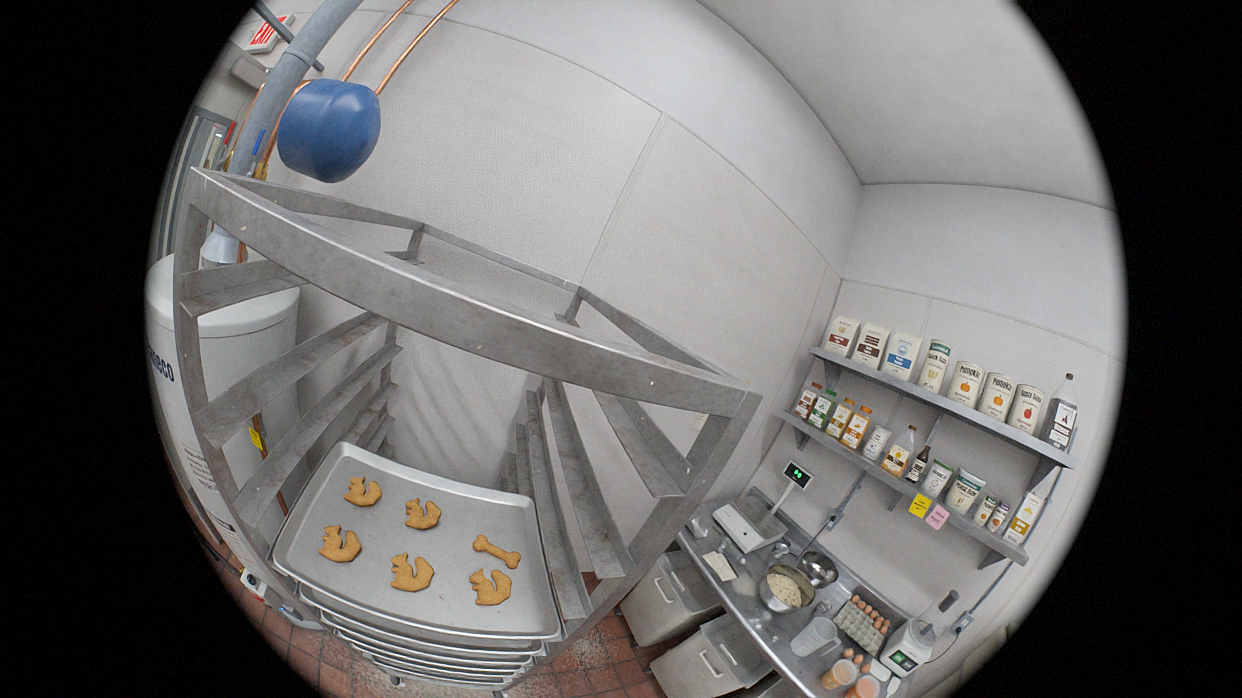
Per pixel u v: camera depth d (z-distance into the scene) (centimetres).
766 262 112.8
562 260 80.4
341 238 8.1
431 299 9.9
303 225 6.2
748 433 136.3
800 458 129.3
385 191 53.6
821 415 111.7
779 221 111.4
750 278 110.8
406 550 23.2
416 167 56.1
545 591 29.0
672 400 16.0
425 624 13.1
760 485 143.3
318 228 7.2
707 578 74.7
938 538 42.3
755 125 95.8
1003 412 33.7
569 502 101.5
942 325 80.2
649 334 33.7
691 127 85.7
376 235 55.5
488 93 58.3
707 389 17.0
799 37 67.2
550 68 62.8
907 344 84.5
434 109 52.9
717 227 98.9
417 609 14.9
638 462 21.7
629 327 39.1
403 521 27.8
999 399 36.6
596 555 21.4
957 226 75.5
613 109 74.3
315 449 51.1
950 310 77.2
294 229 5.8
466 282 70.5
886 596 45.2
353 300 8.2
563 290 82.6
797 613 54.0
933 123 57.9
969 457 47.9
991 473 33.9
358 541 17.6
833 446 94.3
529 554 36.6
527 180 70.8
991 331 53.8
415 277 9.4
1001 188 44.7
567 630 22.2
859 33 46.5
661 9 67.3
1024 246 35.6
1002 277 49.6
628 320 40.2
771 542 100.1
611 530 24.7
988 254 57.6
